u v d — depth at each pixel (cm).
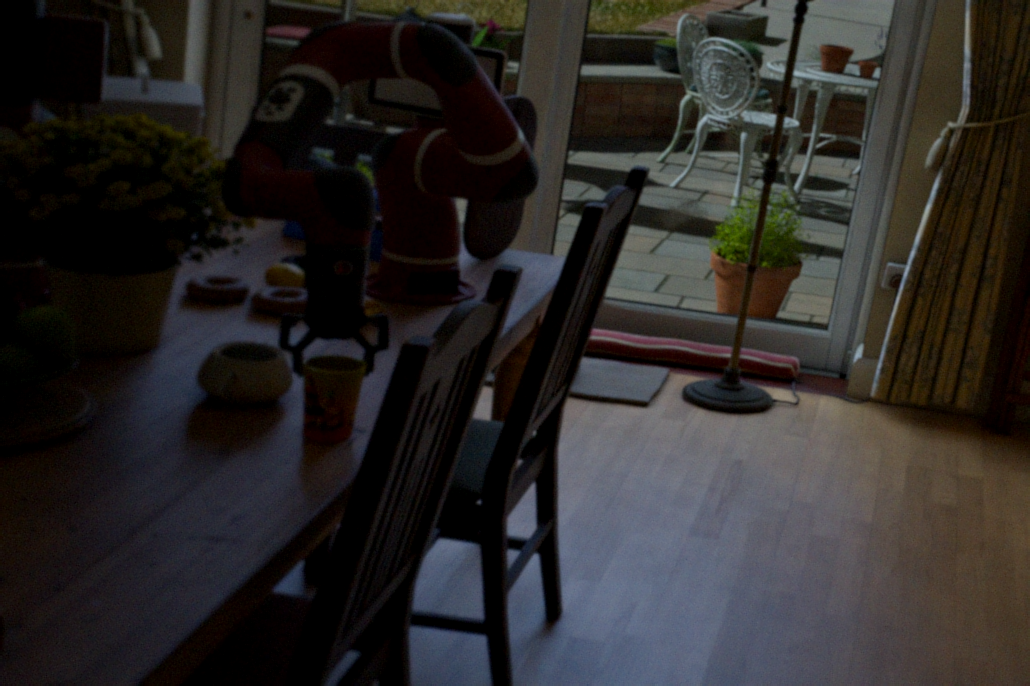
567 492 403.0
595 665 320.1
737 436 458.1
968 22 456.9
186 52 489.5
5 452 217.0
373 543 208.4
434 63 258.9
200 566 192.5
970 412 503.9
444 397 213.8
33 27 264.0
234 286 293.5
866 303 514.4
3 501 202.5
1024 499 439.3
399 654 242.9
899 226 489.9
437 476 233.9
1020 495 441.9
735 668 326.4
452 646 320.1
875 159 507.1
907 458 458.7
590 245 272.8
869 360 502.1
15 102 266.0
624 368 499.7
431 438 216.3
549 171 515.6
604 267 310.2
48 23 267.7
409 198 303.0
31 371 220.0
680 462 432.8
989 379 500.9
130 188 250.5
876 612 359.7
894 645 345.3
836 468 443.7
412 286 308.1
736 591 360.8
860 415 490.0
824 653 337.6
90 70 271.3
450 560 357.3
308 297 233.7
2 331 225.5
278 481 219.4
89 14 475.6
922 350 486.6
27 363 219.8
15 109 266.4
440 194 297.7
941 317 483.2
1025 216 486.3
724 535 389.9
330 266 229.1
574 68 506.1
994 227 473.8
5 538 192.9
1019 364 484.1
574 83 507.9
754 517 403.0
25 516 199.3
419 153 293.2
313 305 232.9
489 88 271.6
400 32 258.4
